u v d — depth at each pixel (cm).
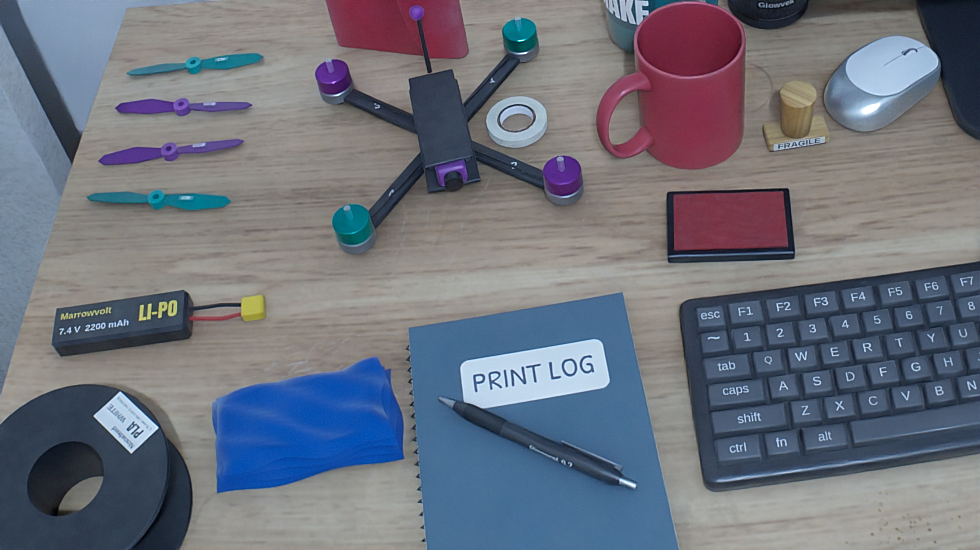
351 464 73.7
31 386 78.2
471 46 102.6
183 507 71.0
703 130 88.4
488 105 97.4
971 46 97.9
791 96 89.6
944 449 71.4
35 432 70.3
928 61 95.4
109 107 98.9
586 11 105.2
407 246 87.0
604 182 90.8
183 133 96.4
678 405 76.4
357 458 73.7
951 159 90.6
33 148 96.6
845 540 68.6
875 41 97.0
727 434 72.7
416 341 79.2
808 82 97.5
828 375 74.9
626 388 75.9
